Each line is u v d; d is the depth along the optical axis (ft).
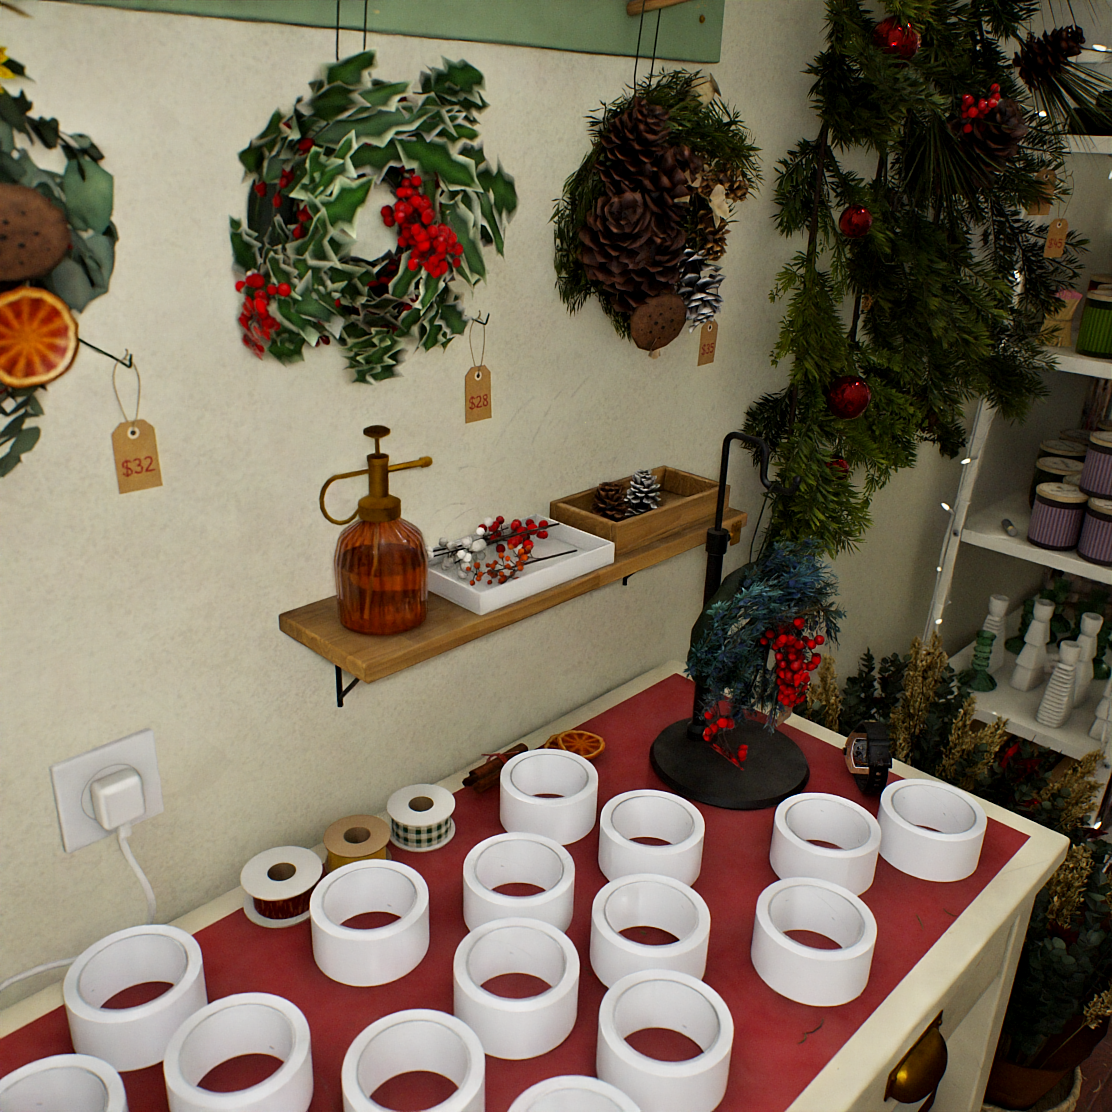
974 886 3.310
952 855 3.285
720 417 4.491
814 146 4.105
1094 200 6.906
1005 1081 4.126
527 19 3.059
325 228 2.512
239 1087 2.553
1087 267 7.180
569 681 4.260
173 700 2.934
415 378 3.222
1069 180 6.502
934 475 6.336
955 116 4.235
